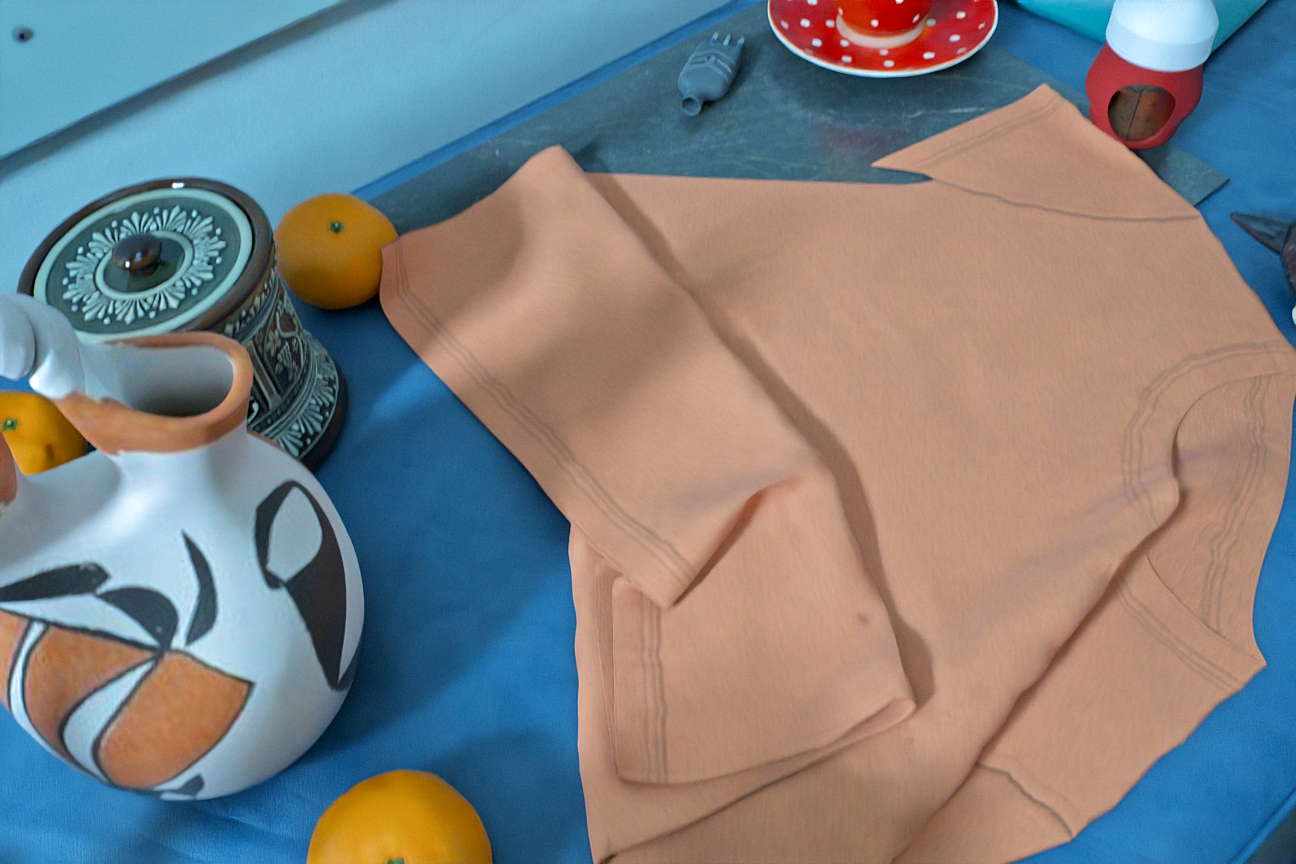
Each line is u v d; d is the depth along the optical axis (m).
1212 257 0.613
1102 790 0.432
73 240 0.502
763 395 0.547
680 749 0.448
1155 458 0.526
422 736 0.467
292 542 0.398
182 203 0.514
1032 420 0.549
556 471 0.528
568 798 0.446
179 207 0.512
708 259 0.630
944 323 0.588
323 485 0.552
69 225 0.507
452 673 0.485
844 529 0.499
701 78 0.719
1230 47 0.741
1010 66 0.732
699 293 0.614
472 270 0.636
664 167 0.688
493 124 0.749
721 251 0.634
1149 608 0.482
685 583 0.485
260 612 0.385
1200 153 0.671
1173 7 0.599
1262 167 0.661
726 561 0.500
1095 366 0.569
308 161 0.711
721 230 0.645
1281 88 0.710
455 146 0.724
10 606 0.354
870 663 0.456
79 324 0.468
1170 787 0.433
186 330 0.458
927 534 0.511
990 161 0.669
